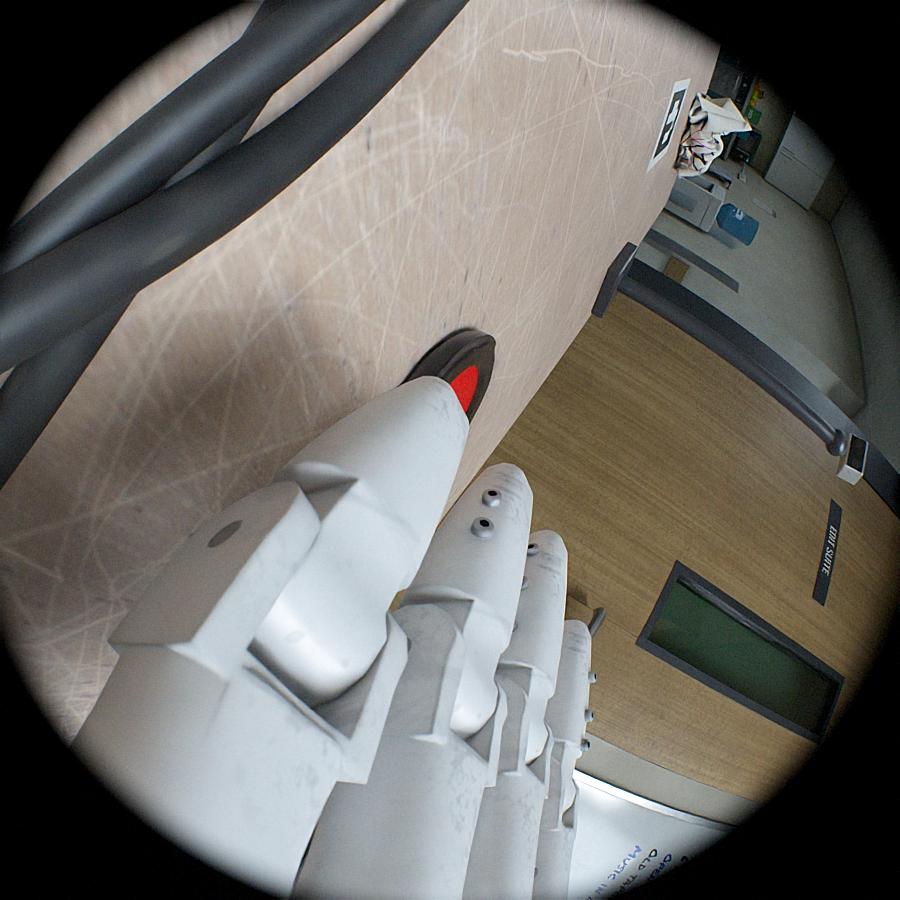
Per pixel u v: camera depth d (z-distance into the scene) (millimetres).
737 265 2338
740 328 1119
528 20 55
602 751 691
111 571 53
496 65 60
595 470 823
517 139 87
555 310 239
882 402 1658
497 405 246
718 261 2324
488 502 56
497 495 57
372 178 60
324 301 70
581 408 887
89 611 51
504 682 51
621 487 808
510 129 81
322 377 83
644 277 1181
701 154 332
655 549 751
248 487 80
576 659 72
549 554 74
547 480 811
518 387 272
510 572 51
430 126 61
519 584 52
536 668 54
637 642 668
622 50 94
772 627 662
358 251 69
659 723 593
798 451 863
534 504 789
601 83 101
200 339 51
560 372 927
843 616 653
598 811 609
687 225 2497
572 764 58
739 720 576
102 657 57
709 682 622
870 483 867
